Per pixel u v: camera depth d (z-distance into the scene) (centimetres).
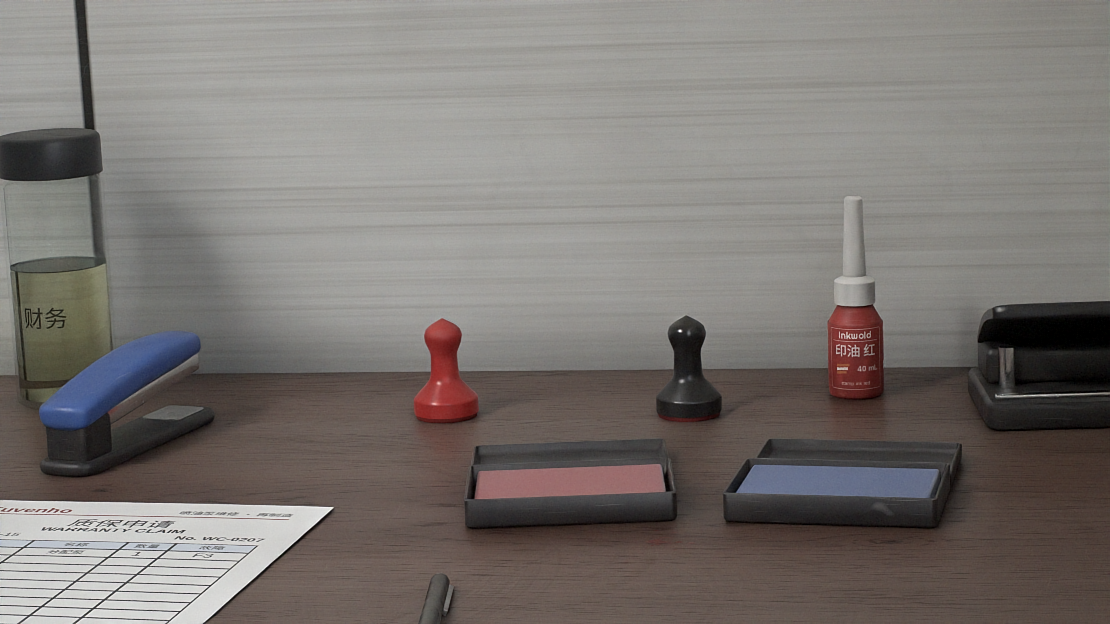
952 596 114.5
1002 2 156.8
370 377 165.4
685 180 161.9
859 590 115.9
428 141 163.8
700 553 122.8
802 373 161.3
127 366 146.5
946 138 159.0
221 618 115.7
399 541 127.0
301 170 165.5
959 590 115.3
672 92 160.9
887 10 157.9
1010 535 123.7
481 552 124.5
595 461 135.1
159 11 164.7
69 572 123.6
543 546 125.1
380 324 166.8
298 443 148.3
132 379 146.0
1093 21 156.3
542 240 164.1
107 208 167.9
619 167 162.4
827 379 159.3
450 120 163.4
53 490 139.8
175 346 150.5
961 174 159.3
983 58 157.7
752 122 160.6
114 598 119.1
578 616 113.8
